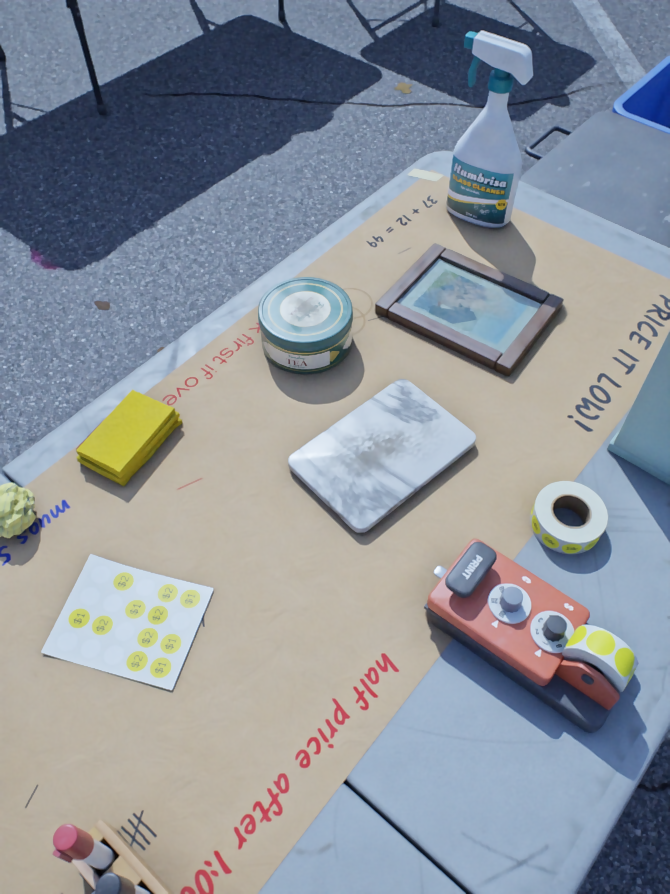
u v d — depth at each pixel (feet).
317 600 2.627
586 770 2.298
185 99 9.140
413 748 2.335
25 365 6.545
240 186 8.095
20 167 8.294
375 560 2.721
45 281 7.189
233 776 2.284
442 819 2.216
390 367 3.280
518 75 3.245
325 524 2.810
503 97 3.362
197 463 2.974
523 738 2.353
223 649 2.521
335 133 8.707
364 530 2.754
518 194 4.024
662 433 2.765
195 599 2.621
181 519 2.821
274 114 8.945
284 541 2.766
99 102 8.808
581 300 3.534
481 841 2.182
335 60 9.712
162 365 3.285
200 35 10.103
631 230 4.176
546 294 3.477
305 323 3.154
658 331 3.414
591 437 3.055
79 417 3.112
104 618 2.583
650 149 4.646
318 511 2.843
